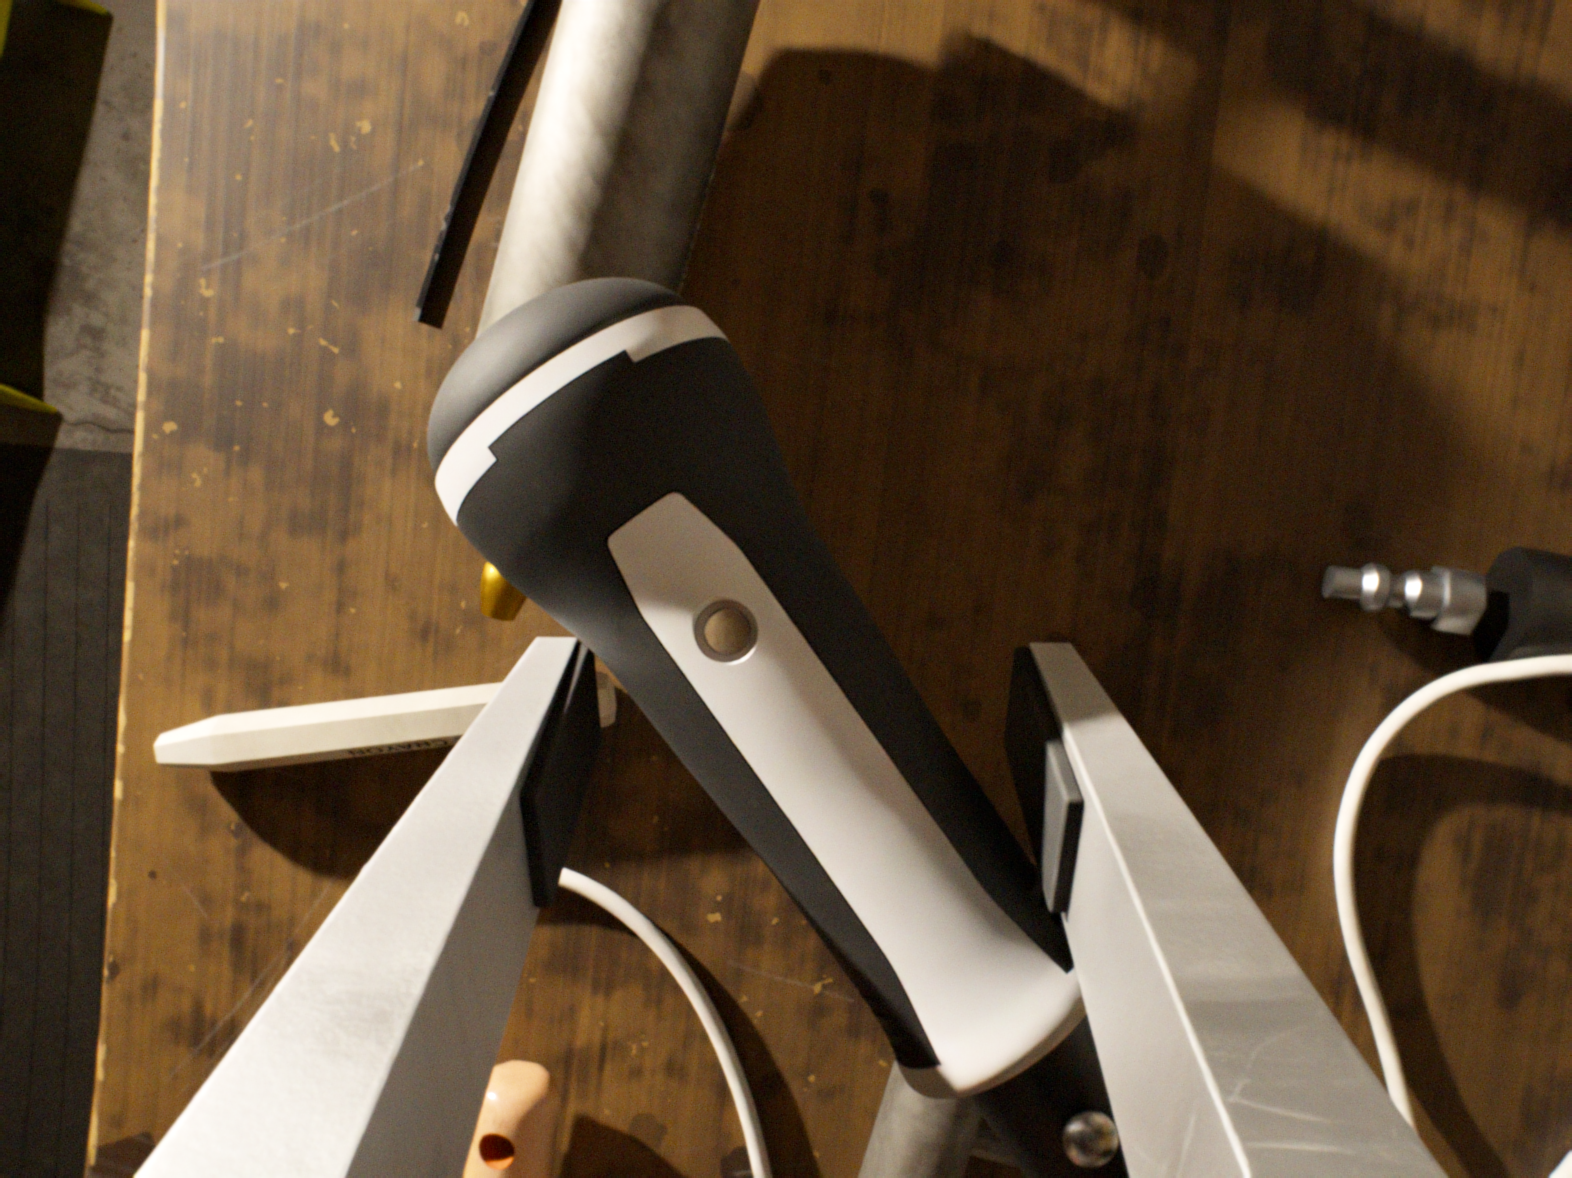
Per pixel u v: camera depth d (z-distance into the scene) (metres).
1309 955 0.285
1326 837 0.282
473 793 0.109
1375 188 0.269
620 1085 0.284
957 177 0.267
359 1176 0.073
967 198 0.267
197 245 0.265
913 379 0.271
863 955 0.123
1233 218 0.269
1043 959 0.122
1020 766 0.136
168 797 0.276
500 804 0.107
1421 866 0.284
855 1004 0.284
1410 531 0.276
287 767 0.276
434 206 0.265
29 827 1.148
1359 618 0.278
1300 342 0.272
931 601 0.275
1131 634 0.277
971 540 0.274
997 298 0.269
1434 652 0.279
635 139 0.224
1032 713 0.129
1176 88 0.266
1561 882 0.285
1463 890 0.284
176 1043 0.281
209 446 0.269
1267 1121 0.075
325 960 0.088
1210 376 0.272
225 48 0.261
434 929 0.091
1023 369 0.271
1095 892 0.108
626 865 0.279
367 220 0.265
